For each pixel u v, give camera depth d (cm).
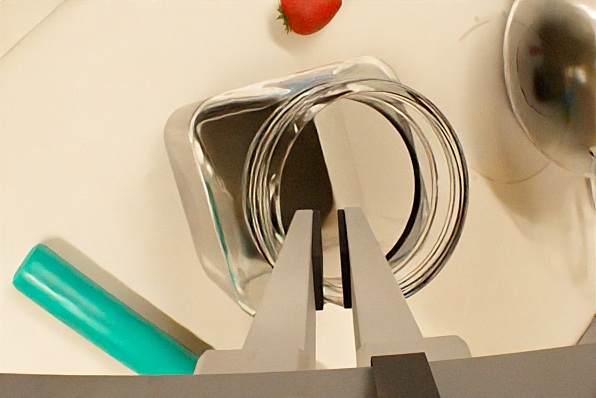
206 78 30.3
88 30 28.3
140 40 29.2
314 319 14.7
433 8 34.0
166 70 29.7
